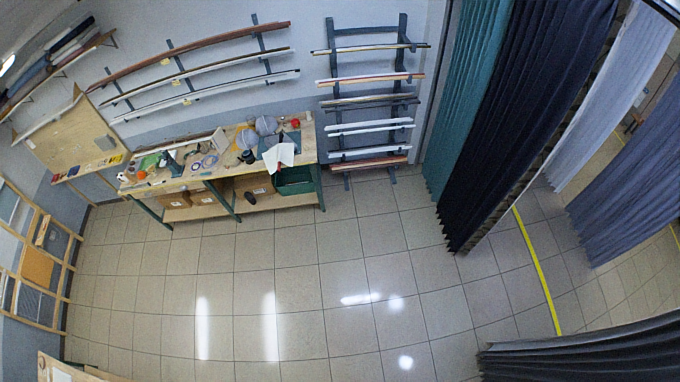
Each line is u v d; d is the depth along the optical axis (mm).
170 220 2467
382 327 2079
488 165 1595
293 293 2267
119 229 2643
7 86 830
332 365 1906
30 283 1397
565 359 856
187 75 1593
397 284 2289
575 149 2294
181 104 1954
